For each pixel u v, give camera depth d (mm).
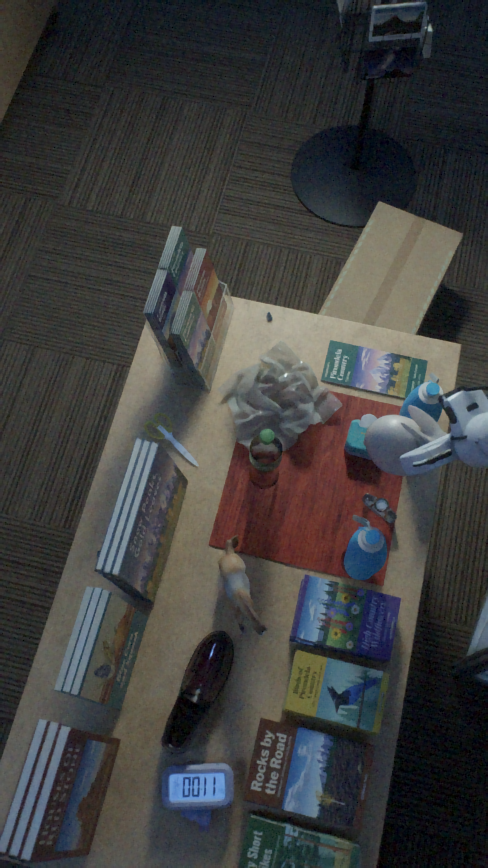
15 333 2876
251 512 1794
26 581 2544
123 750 1613
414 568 1749
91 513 1797
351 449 1815
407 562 1754
